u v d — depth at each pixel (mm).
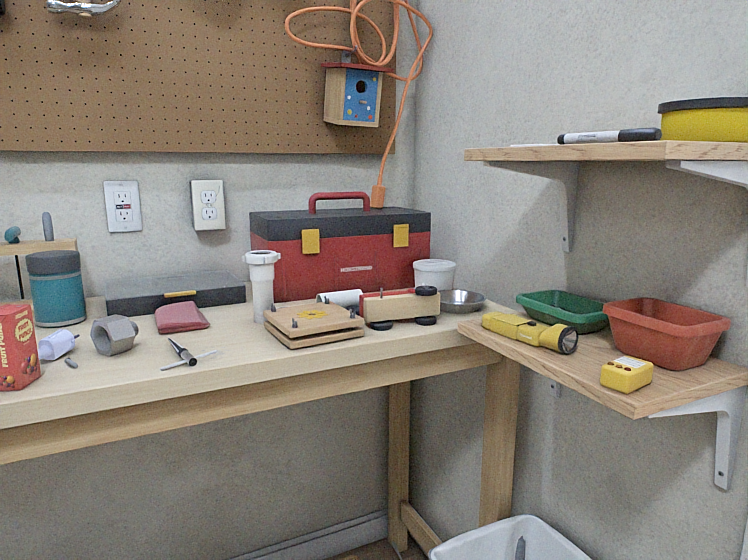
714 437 760
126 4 1061
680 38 750
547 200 1016
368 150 1359
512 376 1051
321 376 872
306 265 1121
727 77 698
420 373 962
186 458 1342
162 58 1109
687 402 645
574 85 931
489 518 1140
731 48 690
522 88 1050
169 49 1111
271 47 1202
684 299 782
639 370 632
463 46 1212
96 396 694
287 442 1463
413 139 1450
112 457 1260
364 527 1626
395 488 1570
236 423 1384
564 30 940
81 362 779
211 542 1420
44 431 702
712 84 716
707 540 784
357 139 1339
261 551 1488
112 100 1084
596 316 822
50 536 1233
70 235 1129
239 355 807
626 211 858
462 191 1269
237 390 812
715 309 741
